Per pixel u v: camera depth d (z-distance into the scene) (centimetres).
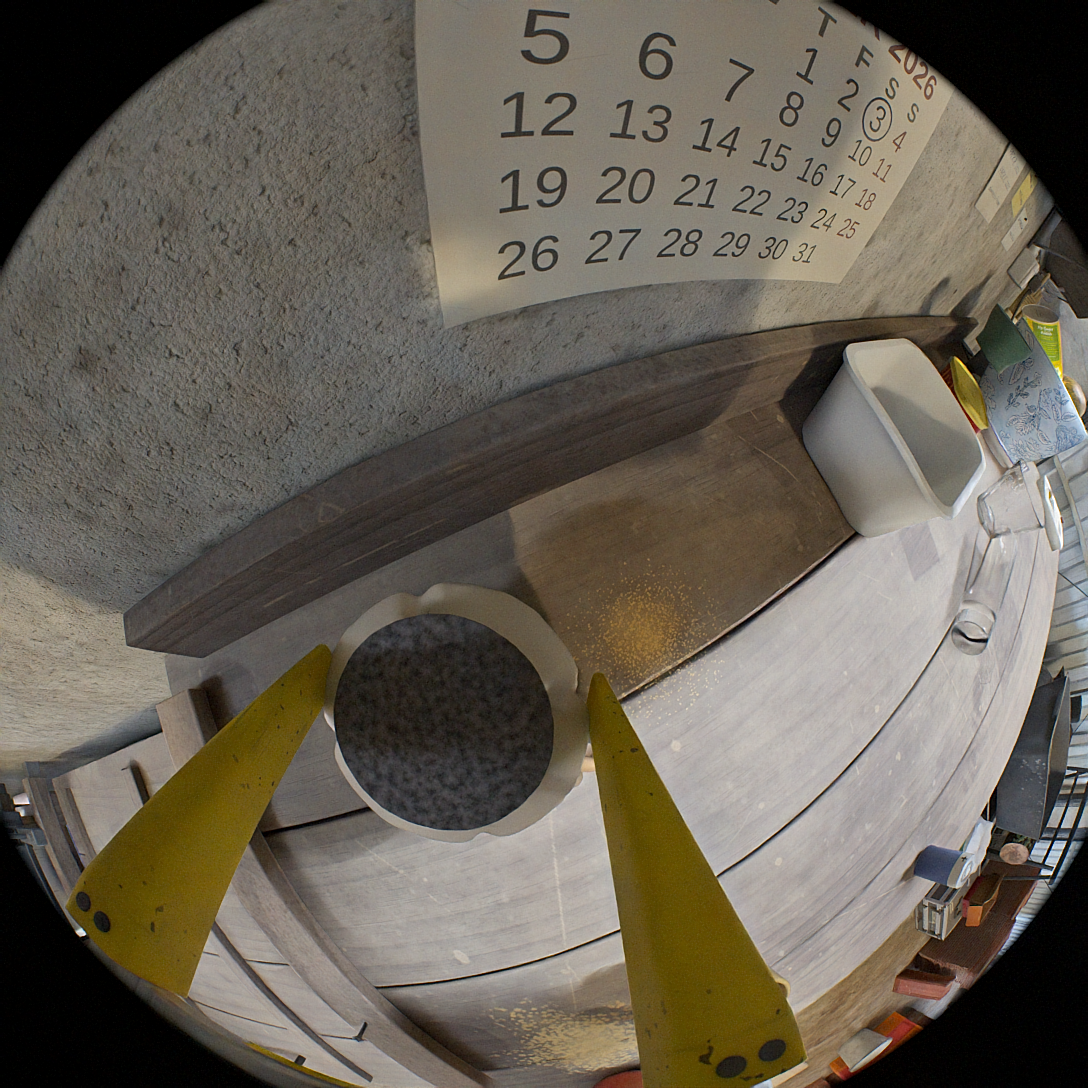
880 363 20.2
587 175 7.0
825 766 17.5
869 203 8.8
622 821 6.5
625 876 5.5
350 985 9.7
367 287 8.1
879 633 20.3
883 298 19.4
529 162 6.2
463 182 6.2
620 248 10.0
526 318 12.1
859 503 20.5
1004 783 46.1
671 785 17.3
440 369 12.5
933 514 15.1
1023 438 21.9
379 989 11.0
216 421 8.6
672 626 20.0
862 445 18.4
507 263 9.2
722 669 19.4
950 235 11.0
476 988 12.0
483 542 20.9
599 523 21.5
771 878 15.1
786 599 20.8
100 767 17.2
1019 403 20.3
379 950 12.5
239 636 17.6
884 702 18.8
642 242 10.0
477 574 20.3
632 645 19.5
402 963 12.3
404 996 11.0
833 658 19.7
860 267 14.7
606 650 19.5
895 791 16.5
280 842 14.4
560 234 8.8
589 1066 8.3
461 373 13.2
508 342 12.8
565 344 14.3
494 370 13.9
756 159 6.9
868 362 19.2
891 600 21.1
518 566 20.6
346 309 8.4
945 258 14.4
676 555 21.2
